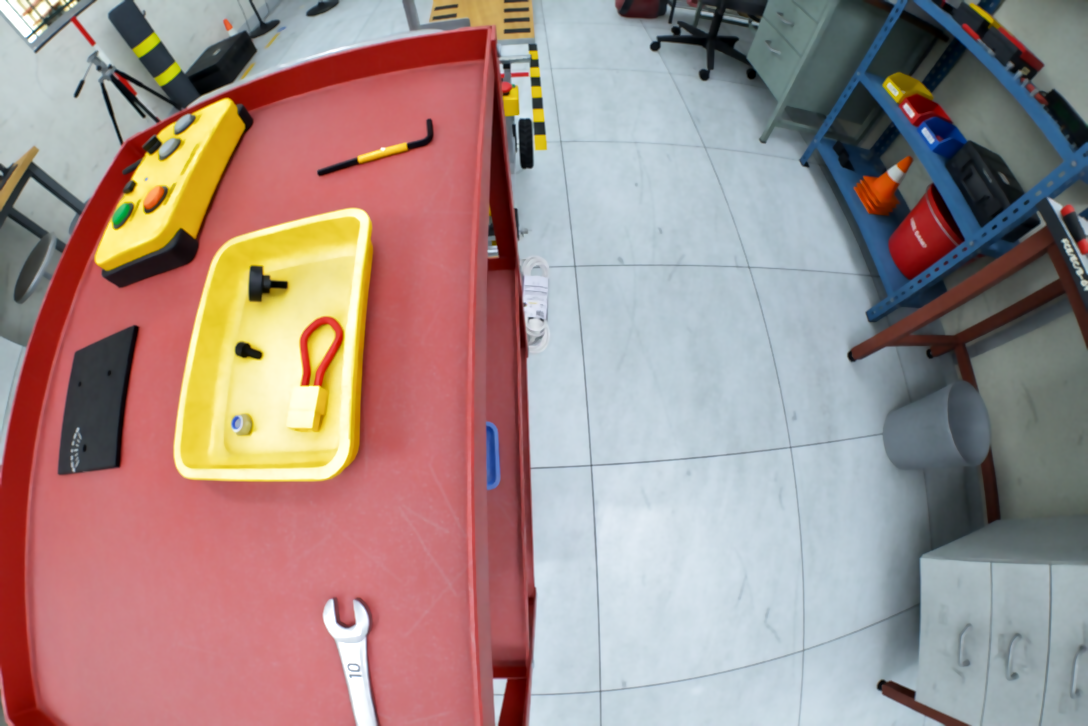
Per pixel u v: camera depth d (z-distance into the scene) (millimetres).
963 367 844
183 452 139
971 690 379
